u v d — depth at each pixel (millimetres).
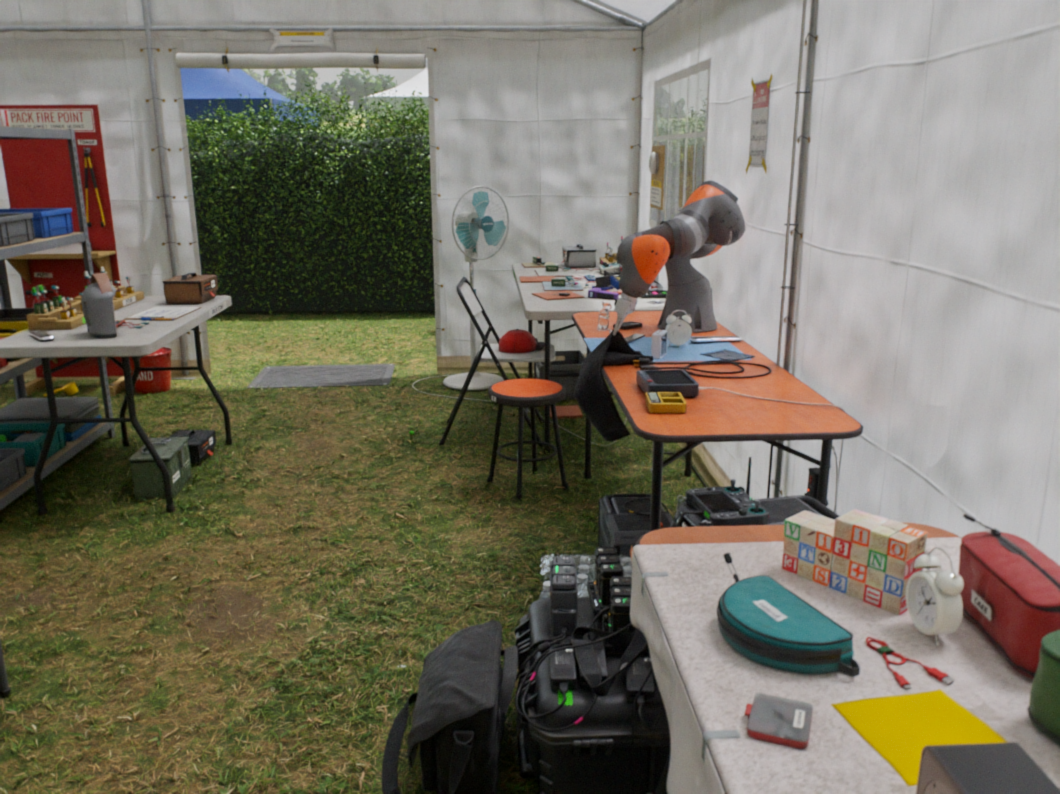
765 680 1200
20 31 5337
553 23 5493
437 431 4759
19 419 4249
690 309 3513
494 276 5861
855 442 2442
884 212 2247
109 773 2138
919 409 2081
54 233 4151
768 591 1335
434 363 6305
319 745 2235
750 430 2279
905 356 2146
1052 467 1596
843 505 2531
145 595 3003
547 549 3311
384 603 2940
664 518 3022
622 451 4423
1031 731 1091
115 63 5414
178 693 2454
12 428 4186
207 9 5387
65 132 4200
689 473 4064
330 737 2247
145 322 3794
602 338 3416
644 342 3339
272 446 4530
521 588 3036
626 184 5738
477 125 5597
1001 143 1733
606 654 2053
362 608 2908
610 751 1875
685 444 4475
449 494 3878
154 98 5466
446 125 5591
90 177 5402
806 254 2785
